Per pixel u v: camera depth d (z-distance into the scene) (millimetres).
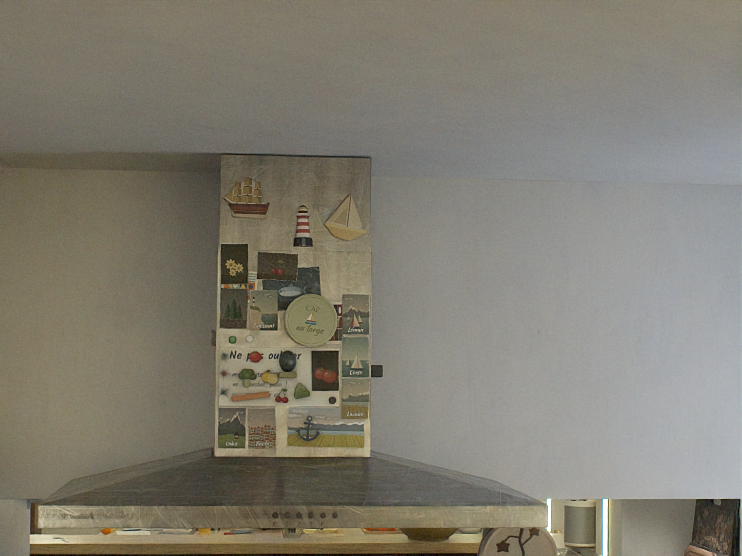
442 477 2521
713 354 2980
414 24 1605
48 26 1629
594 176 2899
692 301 2982
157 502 2361
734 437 2973
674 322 2975
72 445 2830
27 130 2379
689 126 2274
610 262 2969
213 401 2865
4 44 1724
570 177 2919
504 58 1780
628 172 2832
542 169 2802
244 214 2607
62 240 2854
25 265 2843
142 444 2845
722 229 2999
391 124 2287
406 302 2919
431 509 2396
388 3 1512
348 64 1826
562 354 2946
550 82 1930
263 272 2608
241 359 2597
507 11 1541
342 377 2615
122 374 2849
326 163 2640
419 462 2880
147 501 2363
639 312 2969
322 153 2616
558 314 2950
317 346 2613
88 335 2847
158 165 2798
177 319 2868
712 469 2964
